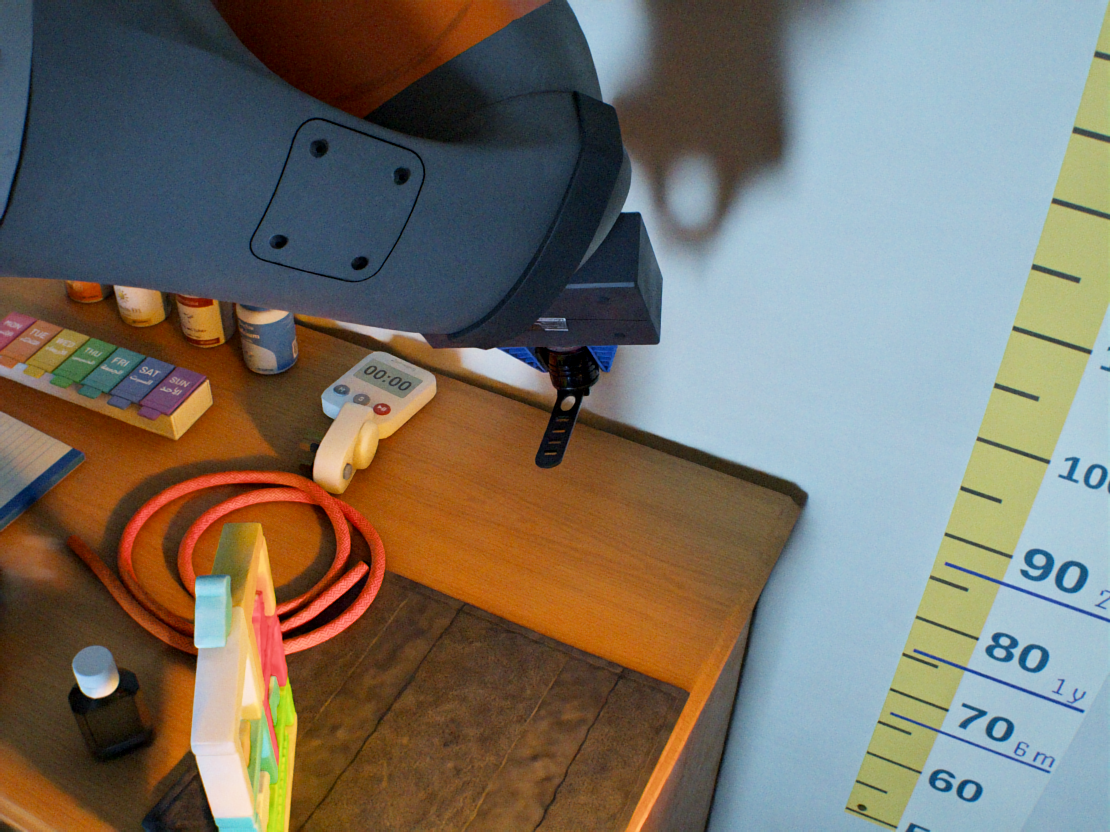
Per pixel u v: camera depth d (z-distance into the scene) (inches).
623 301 23.56
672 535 35.91
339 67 15.65
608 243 23.21
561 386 28.80
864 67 29.03
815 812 47.54
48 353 39.73
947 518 35.95
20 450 37.36
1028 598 36.06
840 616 40.44
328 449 35.90
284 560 34.73
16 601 33.16
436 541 35.48
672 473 37.91
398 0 15.54
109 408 38.88
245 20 15.91
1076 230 28.72
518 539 35.64
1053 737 38.95
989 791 41.93
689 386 37.60
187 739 30.02
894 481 36.07
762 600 41.71
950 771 42.25
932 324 32.36
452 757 29.74
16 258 13.32
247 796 22.76
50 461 37.03
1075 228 28.70
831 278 33.00
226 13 16.14
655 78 31.87
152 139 12.78
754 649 43.40
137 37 12.32
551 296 16.81
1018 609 36.49
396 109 15.72
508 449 38.54
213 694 22.07
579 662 32.10
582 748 30.04
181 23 12.68
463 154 14.82
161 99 12.65
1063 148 27.85
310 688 31.19
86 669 27.55
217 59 12.91
